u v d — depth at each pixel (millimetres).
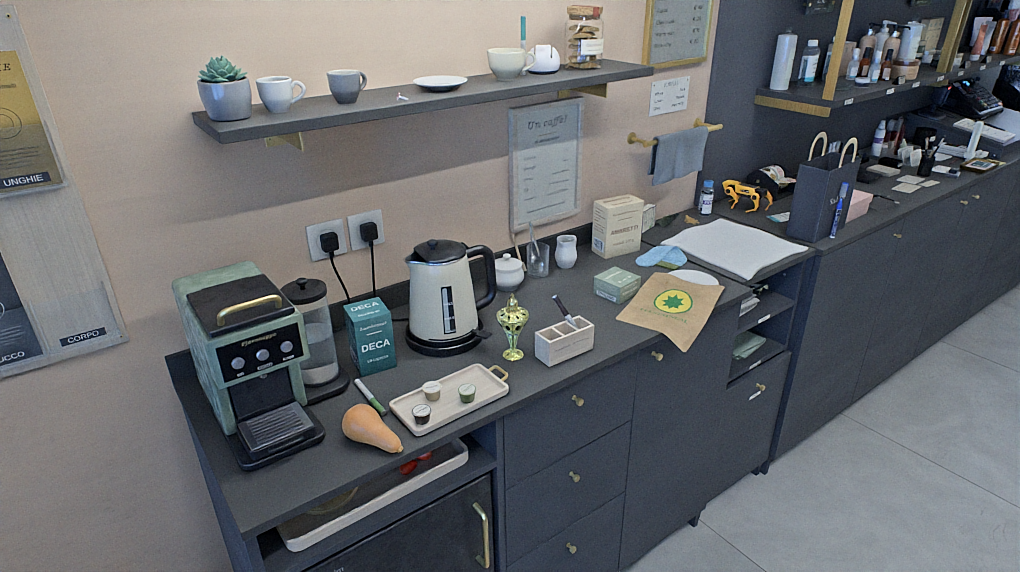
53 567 1327
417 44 1386
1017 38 2694
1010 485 2248
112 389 1267
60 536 1312
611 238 1809
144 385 1302
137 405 1308
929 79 2280
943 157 2664
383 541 1204
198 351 1108
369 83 1353
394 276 1571
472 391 1230
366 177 1429
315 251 1410
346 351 1416
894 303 2396
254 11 1173
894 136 2766
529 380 1313
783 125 2332
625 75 1539
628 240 1843
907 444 2436
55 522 1296
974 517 2123
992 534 2061
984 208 2620
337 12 1261
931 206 2259
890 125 2808
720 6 1914
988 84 3354
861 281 2129
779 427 2186
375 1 1298
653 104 1899
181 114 1162
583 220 1906
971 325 3199
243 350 1015
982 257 2856
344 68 1310
